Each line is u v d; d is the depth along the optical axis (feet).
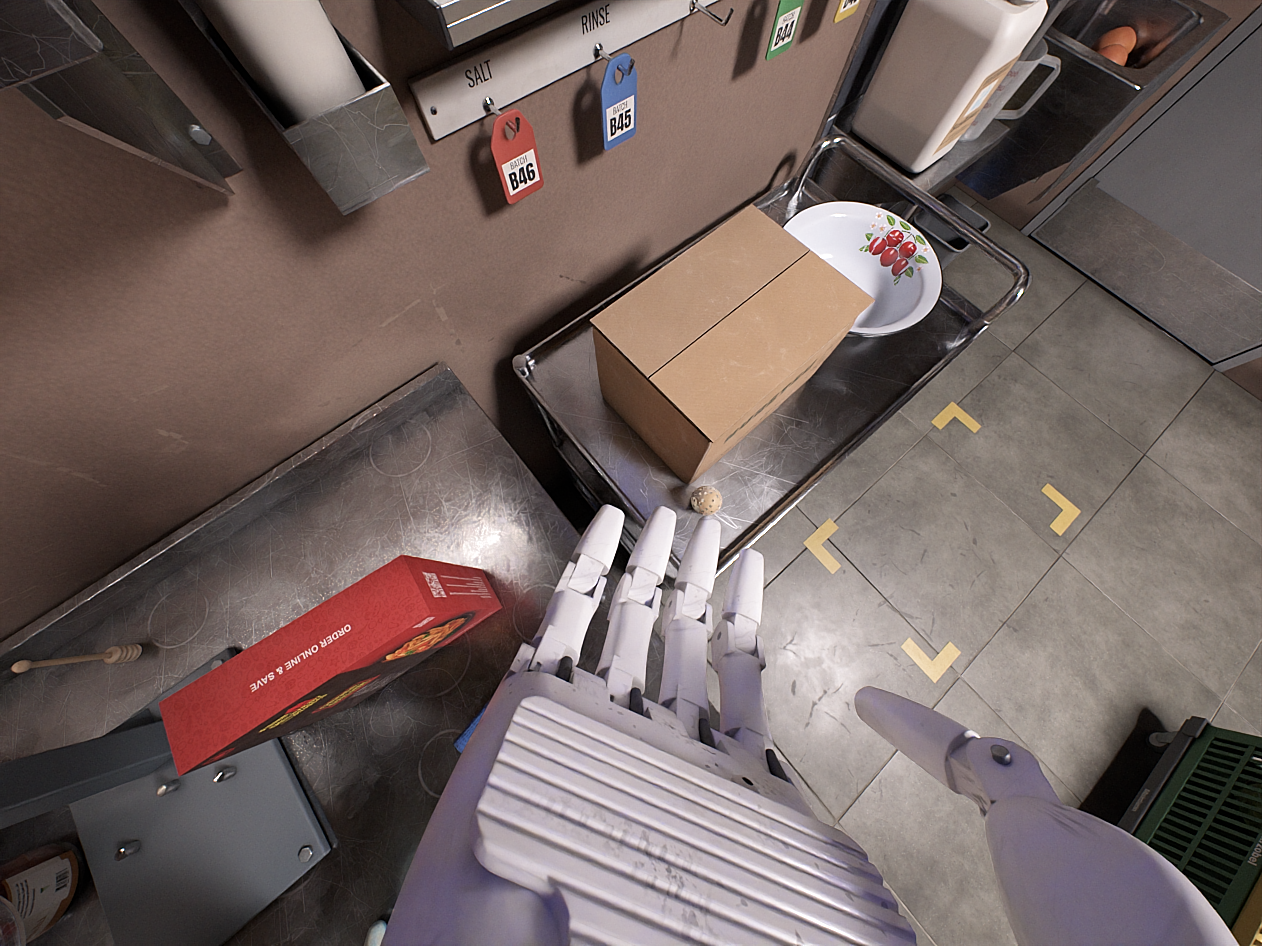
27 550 1.482
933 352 2.397
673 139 2.028
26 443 1.246
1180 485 5.055
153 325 1.235
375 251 1.498
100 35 0.820
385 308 1.696
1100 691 4.314
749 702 0.394
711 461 1.931
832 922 0.189
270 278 1.344
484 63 1.257
